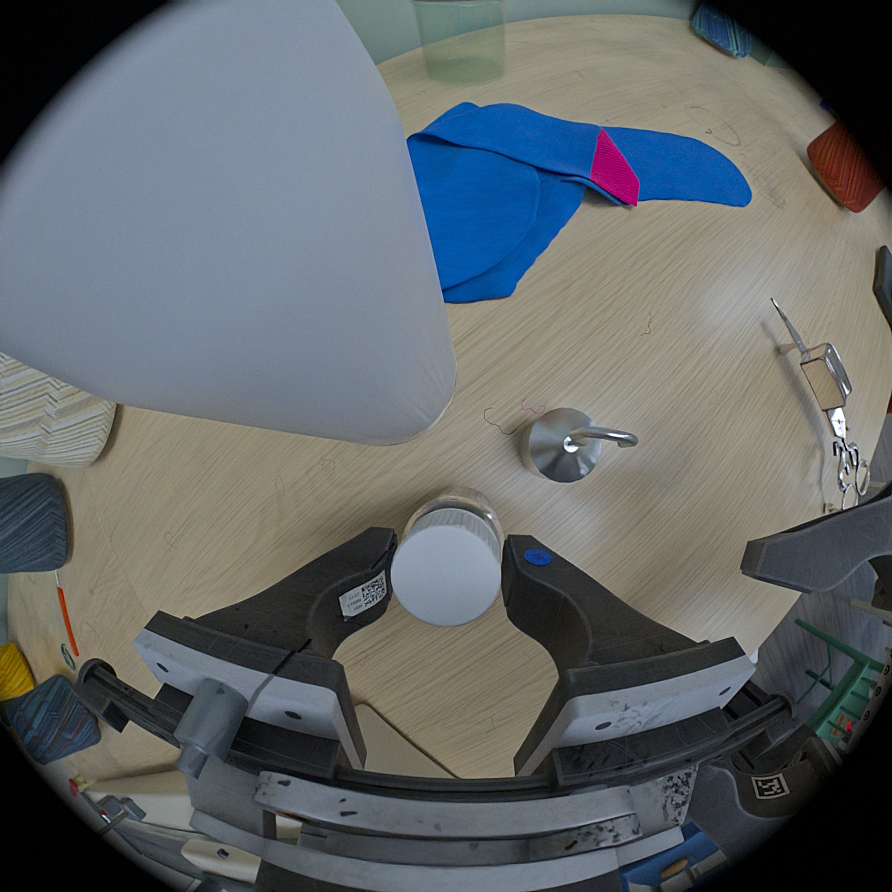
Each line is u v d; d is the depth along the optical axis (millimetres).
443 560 89
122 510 207
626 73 177
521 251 170
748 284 160
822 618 713
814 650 702
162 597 198
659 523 164
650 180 169
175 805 124
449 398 155
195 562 195
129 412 210
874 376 135
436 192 180
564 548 169
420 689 173
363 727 153
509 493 174
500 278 172
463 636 173
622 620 70
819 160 118
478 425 178
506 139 171
